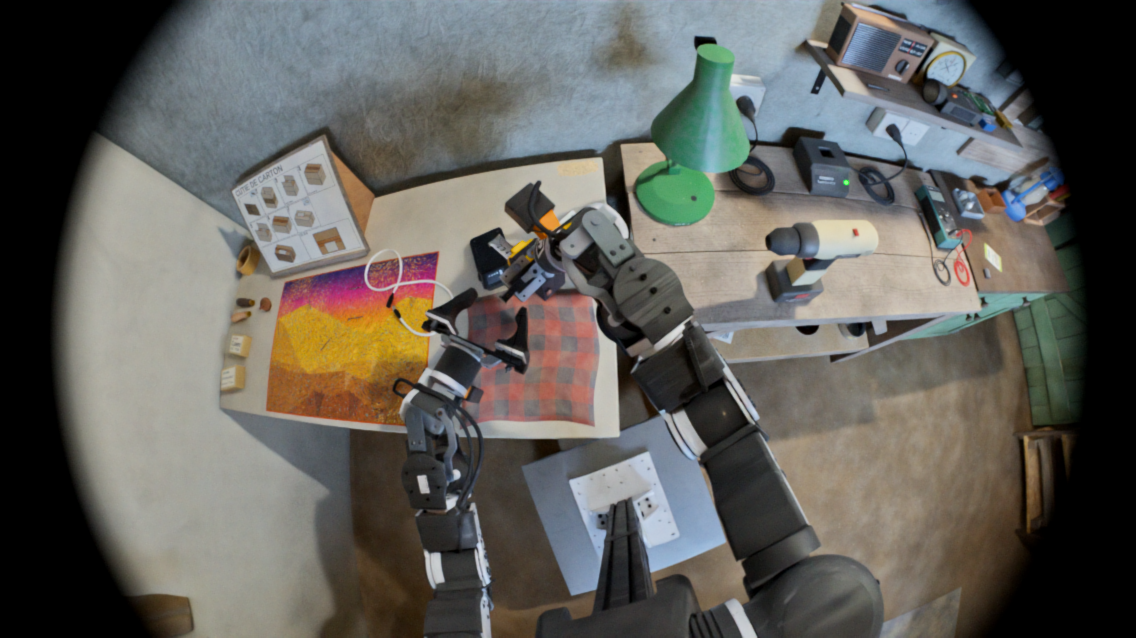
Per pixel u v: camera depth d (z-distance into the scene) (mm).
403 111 623
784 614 153
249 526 796
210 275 769
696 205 654
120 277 427
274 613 745
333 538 1228
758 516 226
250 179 618
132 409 452
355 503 1413
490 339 686
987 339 1097
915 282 558
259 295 848
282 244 765
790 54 453
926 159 594
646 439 886
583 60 541
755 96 545
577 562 822
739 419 298
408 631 1204
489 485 1363
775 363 1322
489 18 435
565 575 815
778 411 1271
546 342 668
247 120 496
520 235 738
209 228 743
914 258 571
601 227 308
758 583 229
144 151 412
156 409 533
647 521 819
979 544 818
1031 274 471
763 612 166
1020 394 953
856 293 580
